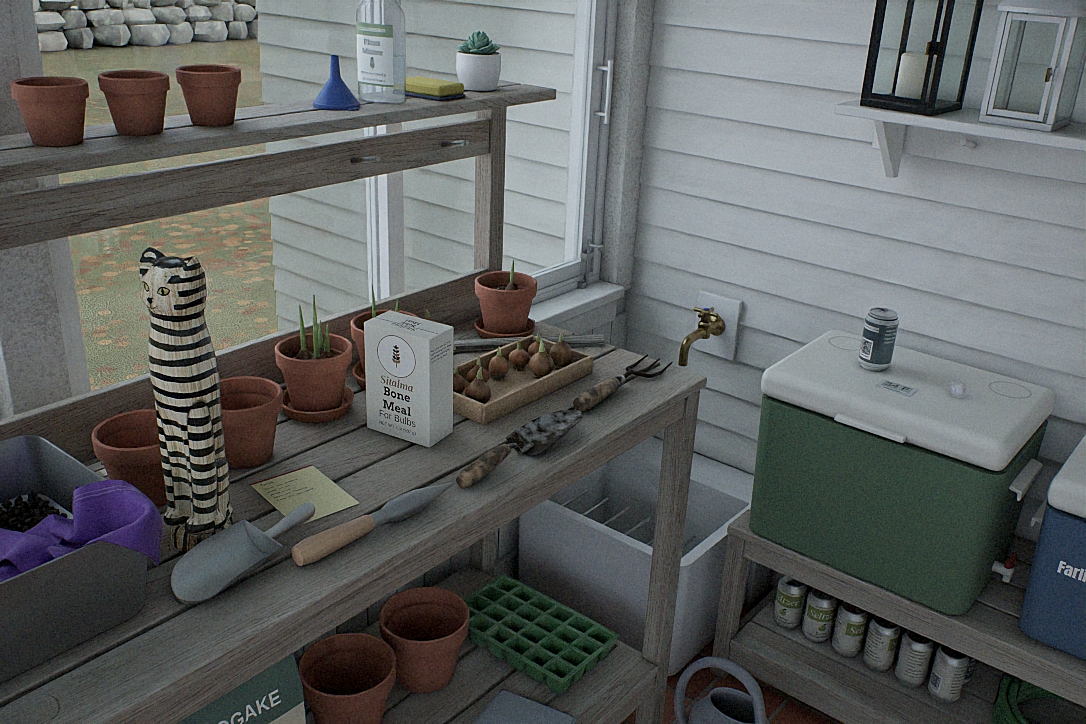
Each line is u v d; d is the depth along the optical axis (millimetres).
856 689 2205
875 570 2040
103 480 1212
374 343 1572
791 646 2330
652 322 2736
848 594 2112
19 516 1270
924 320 2255
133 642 1138
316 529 1364
